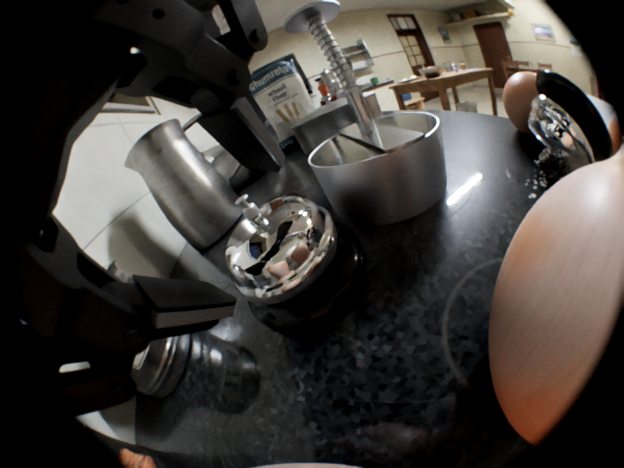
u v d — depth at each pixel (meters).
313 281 0.081
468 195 0.101
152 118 0.355
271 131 0.068
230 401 0.063
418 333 0.062
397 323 0.071
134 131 0.264
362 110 0.115
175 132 0.187
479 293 0.059
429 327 0.062
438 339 0.056
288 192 0.250
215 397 0.067
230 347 0.096
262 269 0.075
